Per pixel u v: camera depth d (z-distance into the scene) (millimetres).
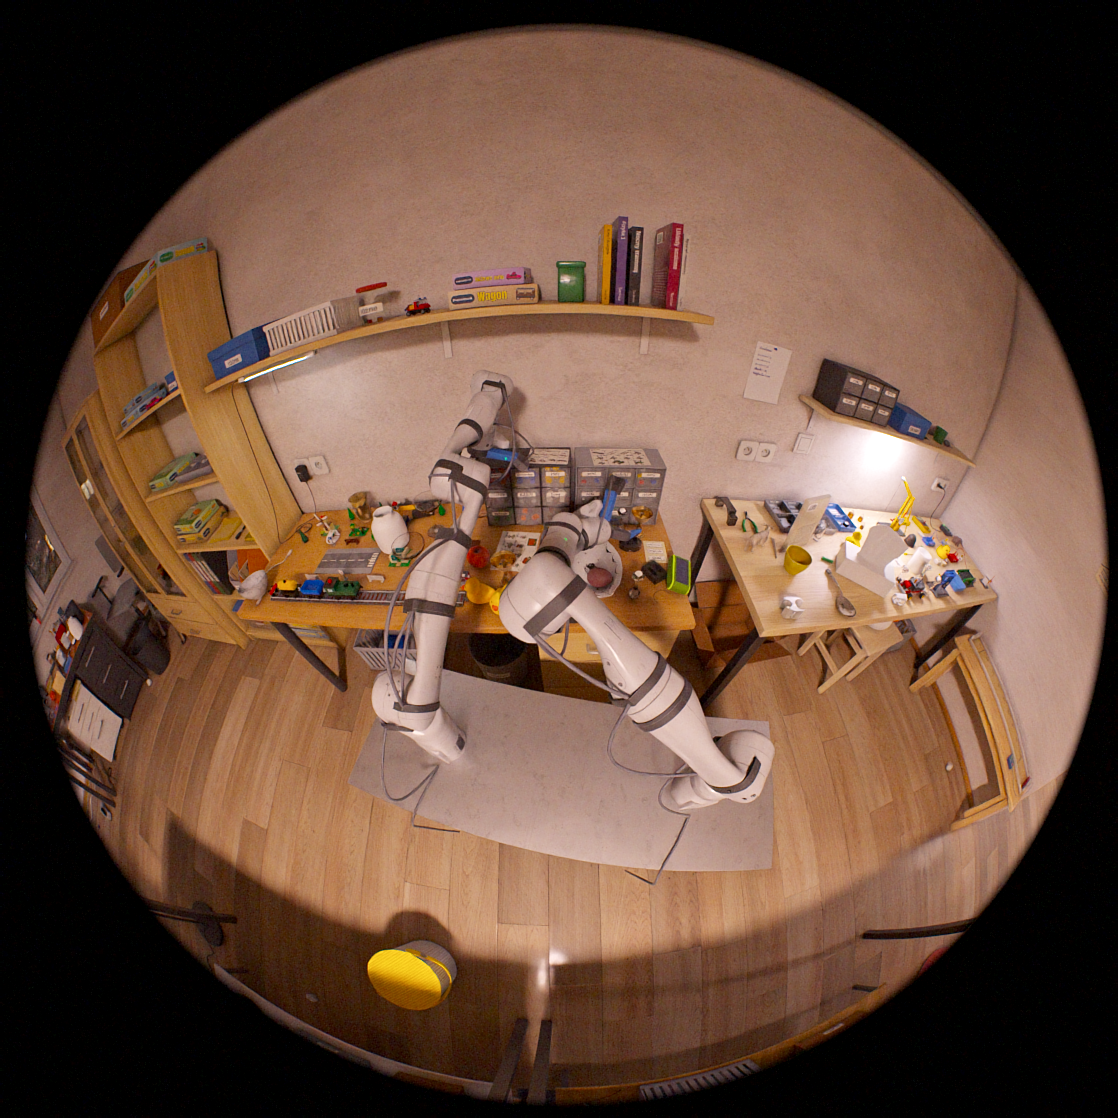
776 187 486
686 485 1309
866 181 325
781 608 930
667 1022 454
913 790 962
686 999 535
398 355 914
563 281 681
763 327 846
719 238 658
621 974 663
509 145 463
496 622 929
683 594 984
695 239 672
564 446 1190
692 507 1389
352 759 1240
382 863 938
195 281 413
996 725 658
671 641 1043
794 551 1041
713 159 462
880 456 1141
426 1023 408
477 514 613
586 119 398
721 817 604
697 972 629
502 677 1415
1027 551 683
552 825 612
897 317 690
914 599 930
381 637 1712
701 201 579
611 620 433
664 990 586
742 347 904
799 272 687
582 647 1052
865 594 958
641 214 631
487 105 338
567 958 724
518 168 525
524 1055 332
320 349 851
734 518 1179
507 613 433
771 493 1326
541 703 820
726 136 384
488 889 920
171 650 1462
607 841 586
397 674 529
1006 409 676
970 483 1087
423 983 479
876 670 1503
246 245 482
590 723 783
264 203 387
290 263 603
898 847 779
